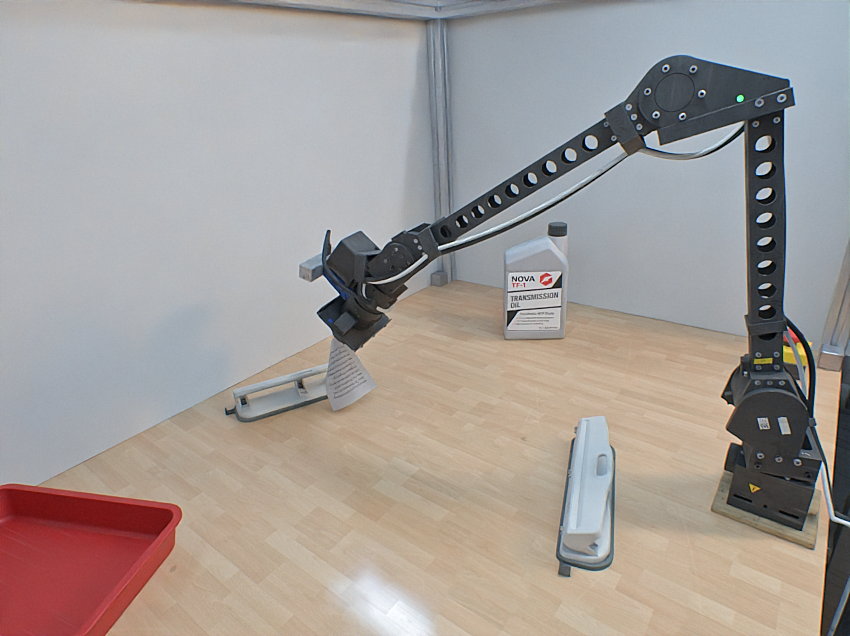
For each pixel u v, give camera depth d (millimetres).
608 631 554
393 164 1327
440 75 1344
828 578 1258
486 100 1333
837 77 913
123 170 829
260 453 866
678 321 1228
